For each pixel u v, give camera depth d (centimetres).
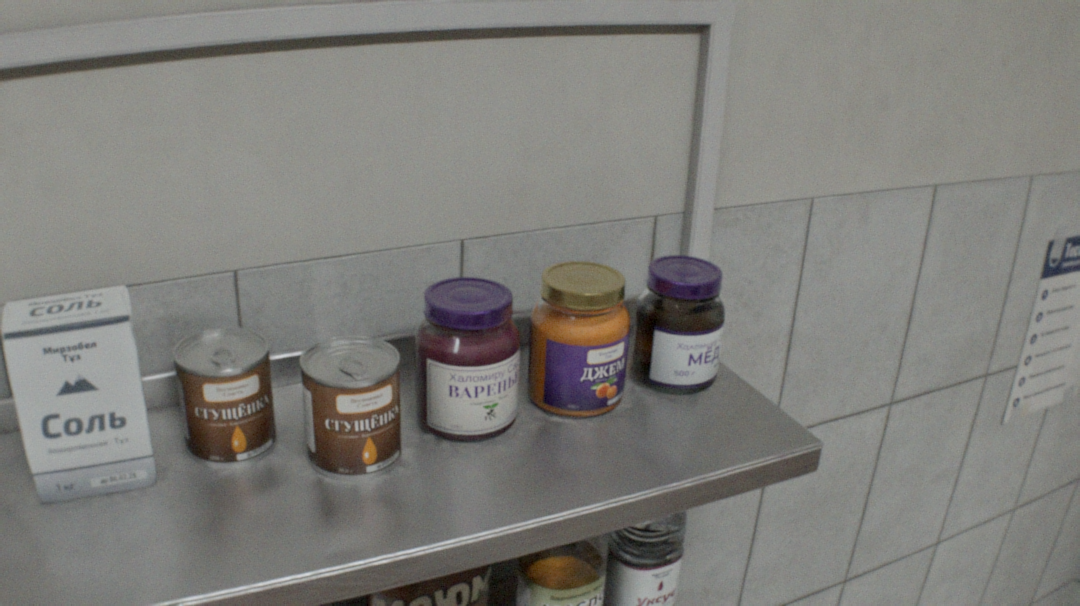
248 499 70.7
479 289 78.8
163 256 77.3
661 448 79.6
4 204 69.7
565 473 76.0
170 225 76.5
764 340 110.2
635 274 98.5
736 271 104.2
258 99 75.5
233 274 80.6
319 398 71.1
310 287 84.1
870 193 108.4
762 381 112.8
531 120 86.7
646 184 94.7
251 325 83.1
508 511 71.3
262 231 80.2
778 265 106.5
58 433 66.2
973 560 155.4
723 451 79.5
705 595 124.9
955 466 139.8
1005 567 162.8
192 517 68.3
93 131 70.8
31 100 67.6
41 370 63.9
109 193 73.2
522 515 70.9
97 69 69.0
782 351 112.3
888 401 125.3
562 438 80.4
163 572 62.6
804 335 112.8
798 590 134.1
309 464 75.3
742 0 90.8
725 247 102.2
